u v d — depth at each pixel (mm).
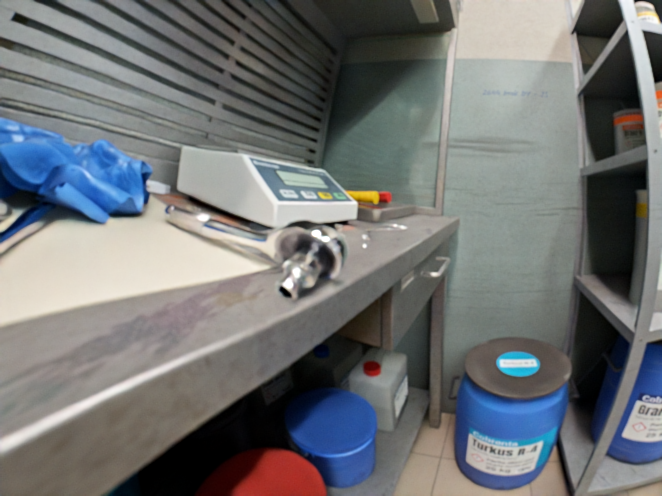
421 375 729
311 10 718
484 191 863
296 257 129
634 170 607
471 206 857
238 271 121
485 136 903
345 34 934
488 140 899
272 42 574
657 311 405
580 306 741
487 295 785
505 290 784
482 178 873
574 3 991
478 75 955
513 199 848
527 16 994
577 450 376
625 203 802
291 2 615
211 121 404
